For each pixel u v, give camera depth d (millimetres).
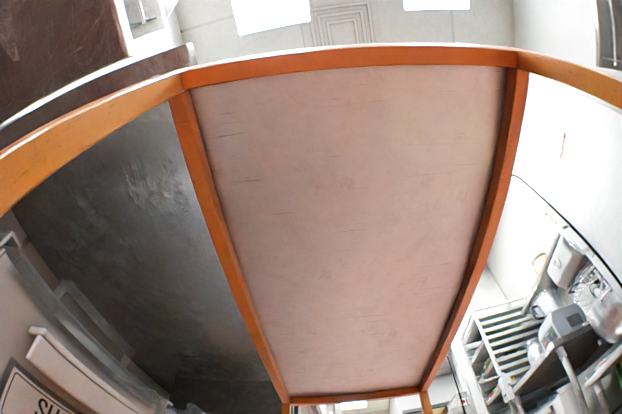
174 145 549
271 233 462
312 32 2032
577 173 840
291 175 407
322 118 364
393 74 331
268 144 383
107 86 480
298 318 581
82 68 472
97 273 763
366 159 393
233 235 465
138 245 692
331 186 416
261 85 342
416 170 400
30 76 466
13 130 514
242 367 1019
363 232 459
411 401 4725
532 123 1083
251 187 418
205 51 2116
